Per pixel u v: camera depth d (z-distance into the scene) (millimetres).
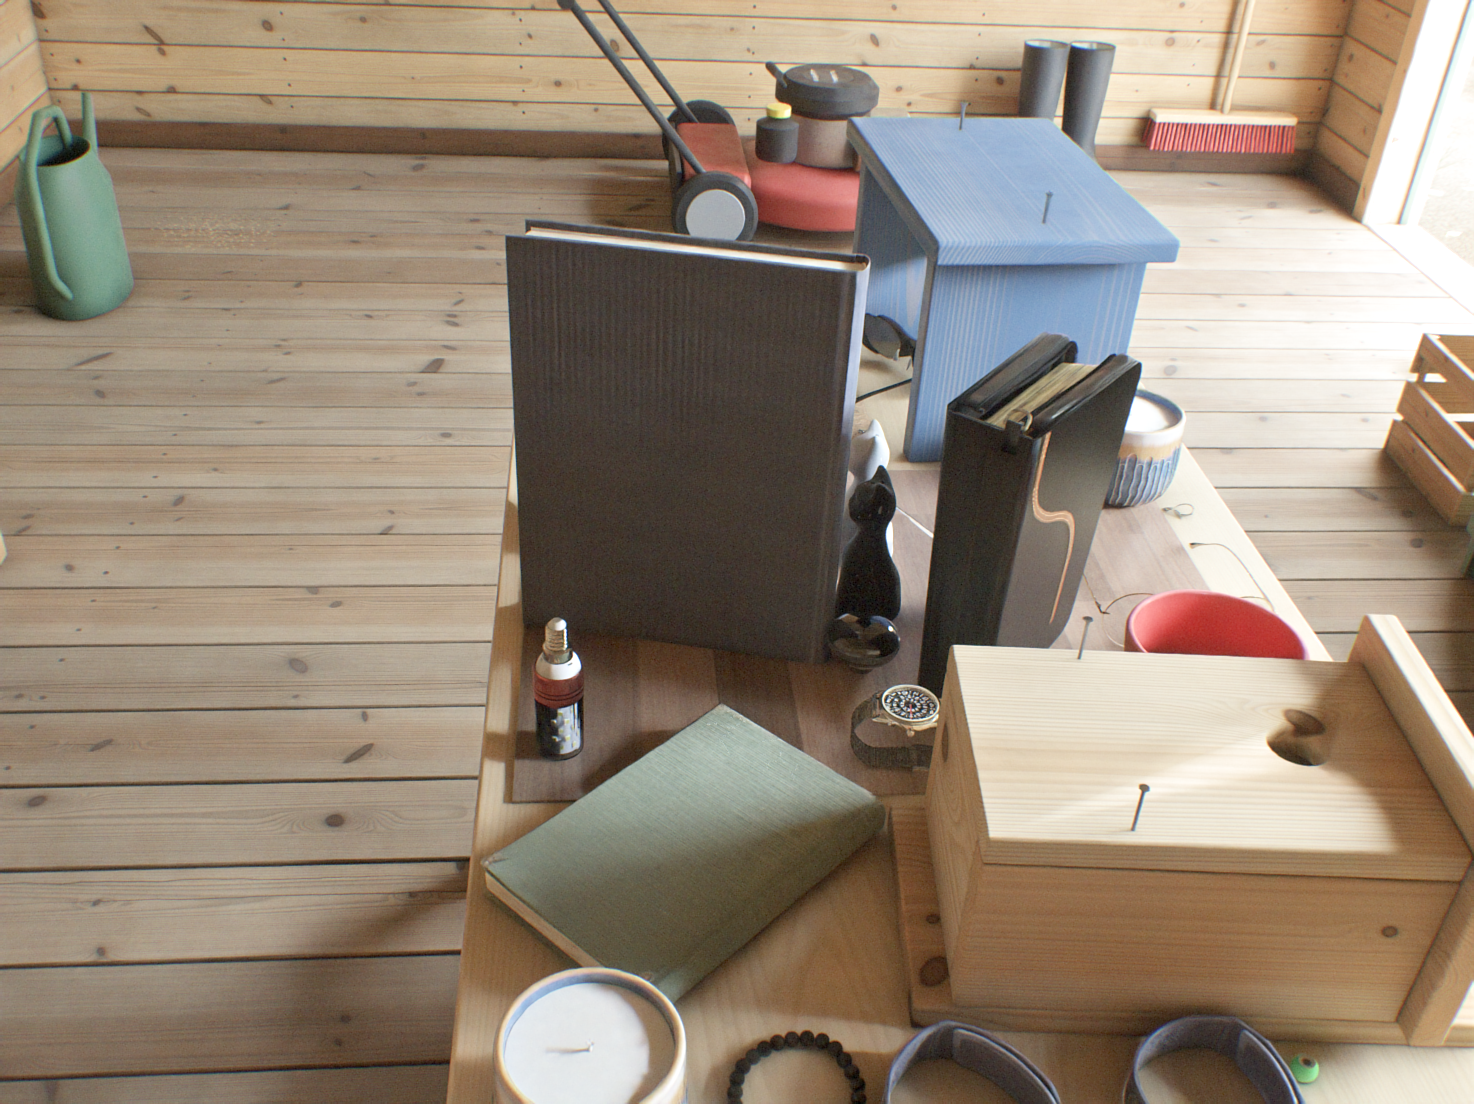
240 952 1589
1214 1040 735
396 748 1880
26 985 1538
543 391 902
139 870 1681
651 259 843
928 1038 715
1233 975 718
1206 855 671
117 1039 1488
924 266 1392
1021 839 666
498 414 2650
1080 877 679
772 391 877
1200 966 714
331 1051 1489
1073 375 912
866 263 848
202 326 2893
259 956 1587
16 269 3077
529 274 859
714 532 942
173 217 3368
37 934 1596
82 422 2547
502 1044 633
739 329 858
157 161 3677
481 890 805
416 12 3631
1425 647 2188
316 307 2995
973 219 1135
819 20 3727
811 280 833
